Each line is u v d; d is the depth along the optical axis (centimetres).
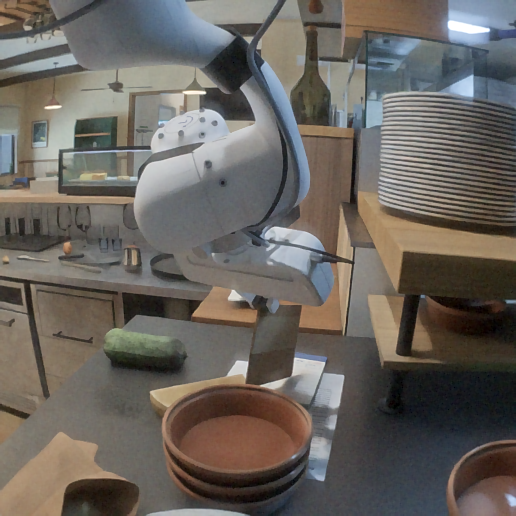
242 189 30.9
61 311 162.7
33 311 169.6
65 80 694.0
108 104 694.8
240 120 662.3
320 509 38.2
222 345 75.7
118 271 158.4
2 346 173.4
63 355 168.9
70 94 699.7
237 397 46.7
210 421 45.3
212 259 49.5
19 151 726.2
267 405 46.0
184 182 30.8
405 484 41.1
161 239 31.9
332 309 91.8
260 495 35.1
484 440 47.2
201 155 31.4
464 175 59.4
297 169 27.2
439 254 46.9
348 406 57.7
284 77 412.0
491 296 47.0
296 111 151.0
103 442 46.7
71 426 48.7
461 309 68.8
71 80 692.5
